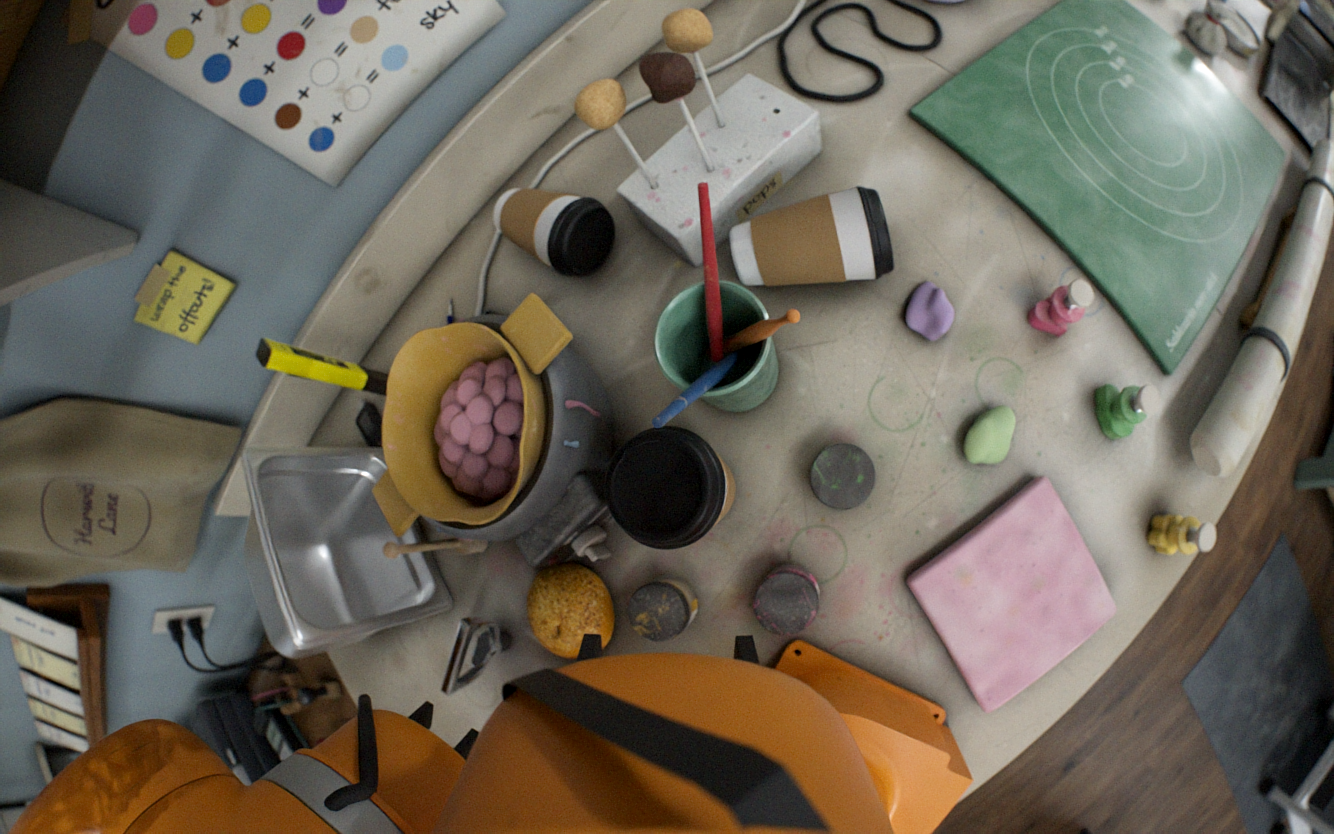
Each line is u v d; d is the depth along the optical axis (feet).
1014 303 0.988
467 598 1.343
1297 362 2.220
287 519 1.344
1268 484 2.323
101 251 0.578
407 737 0.555
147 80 0.501
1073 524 0.843
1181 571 0.755
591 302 1.331
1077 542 0.831
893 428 1.053
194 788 0.269
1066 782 2.700
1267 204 0.675
